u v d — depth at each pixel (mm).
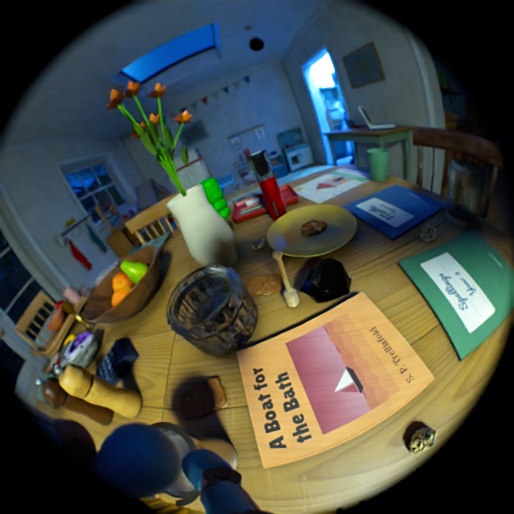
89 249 1799
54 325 417
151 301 411
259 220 537
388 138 1110
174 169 296
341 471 68
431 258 191
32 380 558
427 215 256
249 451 115
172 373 228
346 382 135
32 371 610
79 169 1933
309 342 189
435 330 127
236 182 2422
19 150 708
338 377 143
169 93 2364
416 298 171
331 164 3201
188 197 295
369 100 1344
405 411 86
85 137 1895
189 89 2593
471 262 139
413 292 179
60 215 1414
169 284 443
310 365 166
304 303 252
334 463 78
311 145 3543
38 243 1060
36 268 1089
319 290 227
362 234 313
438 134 338
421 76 540
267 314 263
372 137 1208
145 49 928
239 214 620
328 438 97
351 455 78
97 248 1943
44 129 913
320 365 162
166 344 281
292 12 848
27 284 928
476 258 135
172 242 697
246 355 206
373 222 317
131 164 3262
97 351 311
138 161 3378
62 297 1350
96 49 513
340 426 102
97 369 270
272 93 2882
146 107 2430
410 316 159
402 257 229
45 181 1188
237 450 119
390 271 223
